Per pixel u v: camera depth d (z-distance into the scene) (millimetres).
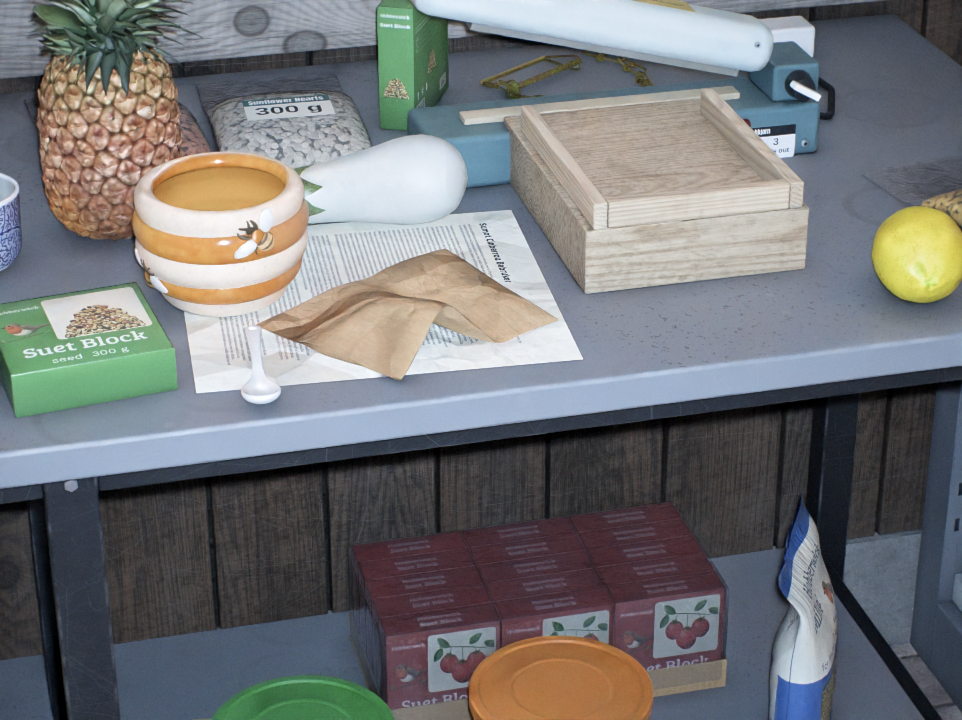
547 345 1742
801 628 2190
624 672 2201
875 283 1840
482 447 2561
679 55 2018
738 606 2565
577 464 2604
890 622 2828
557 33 1978
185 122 2062
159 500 2487
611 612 2353
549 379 1695
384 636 2304
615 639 2371
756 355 1729
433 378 1697
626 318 1785
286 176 1792
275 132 2034
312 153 2022
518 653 2230
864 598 2800
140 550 2510
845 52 2324
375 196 1902
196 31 2230
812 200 1989
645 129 1987
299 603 2595
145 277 1788
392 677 2322
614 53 2019
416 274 1833
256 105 2076
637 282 1829
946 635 2731
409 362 1685
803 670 2217
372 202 1905
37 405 1644
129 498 2476
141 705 2401
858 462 2704
